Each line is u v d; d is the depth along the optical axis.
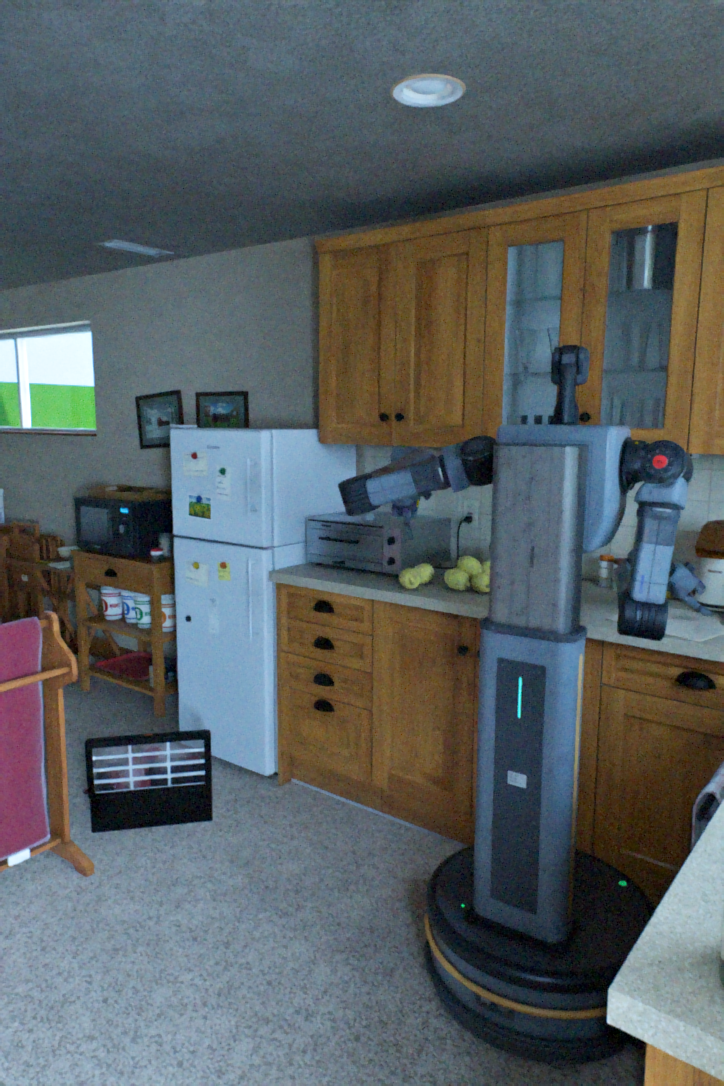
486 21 1.644
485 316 2.695
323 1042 1.905
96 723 3.859
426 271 2.810
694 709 2.152
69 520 4.978
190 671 3.416
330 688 2.972
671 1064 0.792
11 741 2.461
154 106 2.094
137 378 4.392
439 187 2.785
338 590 2.833
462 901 2.025
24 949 2.234
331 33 1.695
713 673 2.117
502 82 1.933
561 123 2.195
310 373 3.618
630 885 2.104
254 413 3.869
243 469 3.065
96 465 4.730
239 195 2.899
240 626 3.185
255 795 3.126
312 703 3.037
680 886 1.001
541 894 1.837
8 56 1.827
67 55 1.815
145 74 1.904
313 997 2.048
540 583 1.757
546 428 1.829
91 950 2.228
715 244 2.231
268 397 3.799
